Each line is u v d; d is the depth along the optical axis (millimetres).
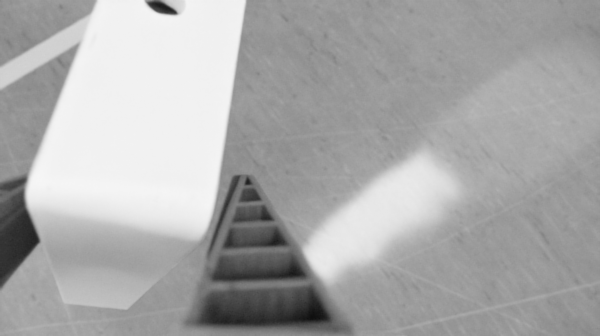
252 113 430
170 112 72
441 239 402
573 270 395
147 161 67
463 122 426
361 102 431
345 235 404
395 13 451
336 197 412
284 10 453
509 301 390
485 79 435
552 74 435
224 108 77
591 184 411
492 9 450
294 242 67
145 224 66
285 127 427
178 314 391
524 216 406
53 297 396
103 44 72
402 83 435
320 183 415
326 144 423
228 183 416
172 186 67
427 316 389
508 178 414
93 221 65
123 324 390
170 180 67
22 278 400
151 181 66
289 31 448
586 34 443
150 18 78
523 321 387
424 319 388
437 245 401
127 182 64
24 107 434
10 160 423
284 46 445
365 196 412
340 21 450
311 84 436
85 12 455
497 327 386
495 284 394
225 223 72
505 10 450
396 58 440
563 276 394
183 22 81
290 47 444
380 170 417
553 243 400
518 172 415
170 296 395
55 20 454
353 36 446
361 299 392
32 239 83
